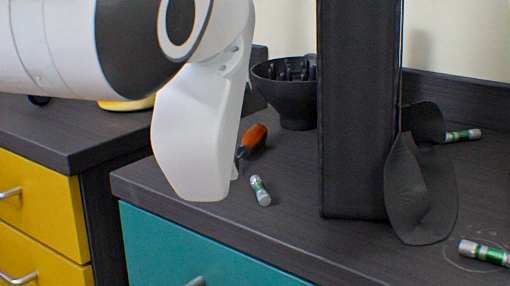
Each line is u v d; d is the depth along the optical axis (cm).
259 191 66.3
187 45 34.3
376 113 56.5
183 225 68.5
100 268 89.7
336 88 56.5
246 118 91.2
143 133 90.0
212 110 45.3
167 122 45.6
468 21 82.6
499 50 81.0
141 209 73.6
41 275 97.3
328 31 54.9
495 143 78.4
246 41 55.7
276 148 80.1
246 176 72.6
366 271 53.7
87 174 84.9
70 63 31.0
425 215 61.7
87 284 88.9
